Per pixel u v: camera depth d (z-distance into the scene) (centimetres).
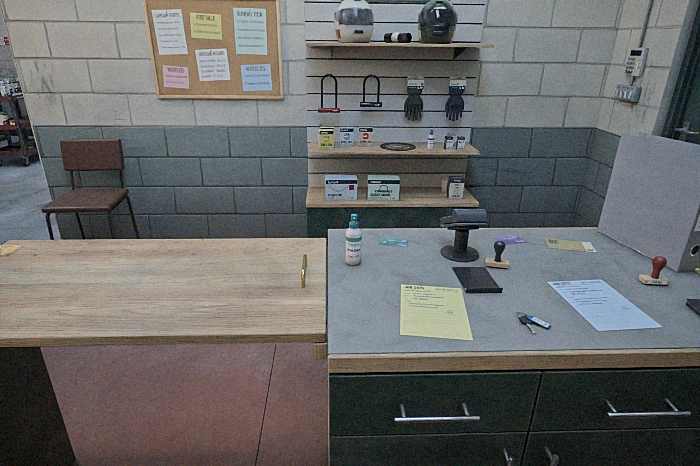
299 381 210.8
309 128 323.4
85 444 176.9
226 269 118.4
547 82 319.3
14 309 100.0
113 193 313.6
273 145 329.3
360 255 121.1
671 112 267.6
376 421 93.0
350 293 107.9
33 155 608.2
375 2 294.0
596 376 90.5
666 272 119.5
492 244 134.9
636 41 289.1
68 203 293.7
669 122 269.3
